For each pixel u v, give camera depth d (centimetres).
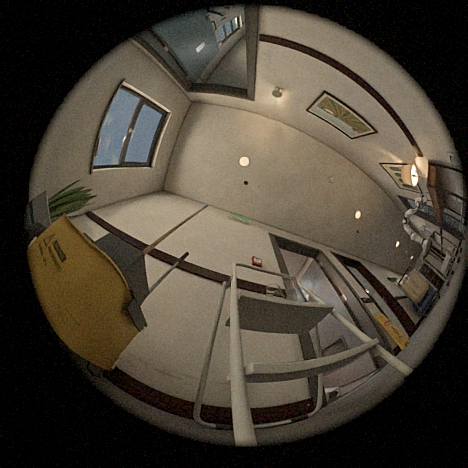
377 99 39.7
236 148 211.1
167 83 93.7
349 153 180.5
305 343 54.1
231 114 188.7
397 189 159.9
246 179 229.3
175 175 226.5
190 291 70.8
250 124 195.5
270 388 28.0
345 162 208.9
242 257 126.6
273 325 40.6
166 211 158.1
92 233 63.1
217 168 223.2
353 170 212.7
